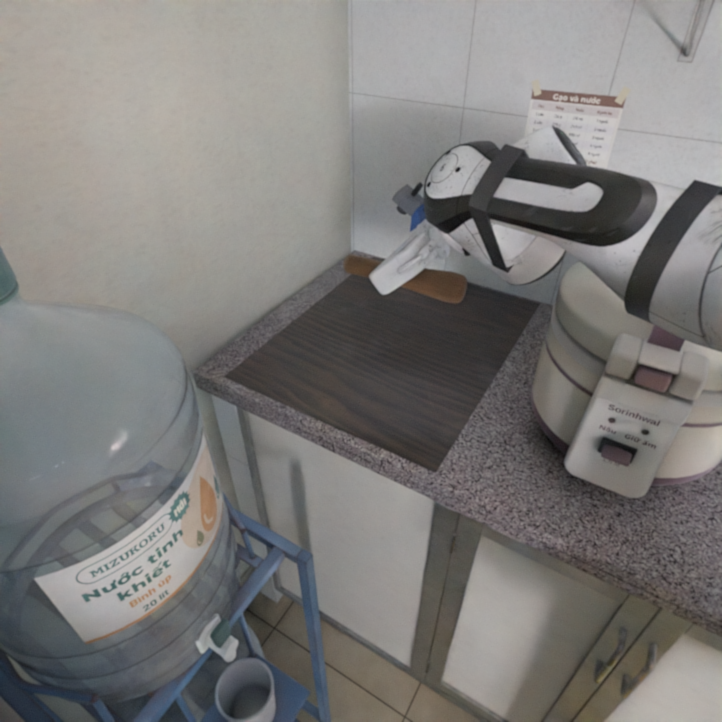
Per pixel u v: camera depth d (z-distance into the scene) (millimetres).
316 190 1096
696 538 667
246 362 948
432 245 669
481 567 845
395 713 1240
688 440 624
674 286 367
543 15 834
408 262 652
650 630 702
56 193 631
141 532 450
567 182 418
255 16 804
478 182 481
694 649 689
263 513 1163
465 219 513
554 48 850
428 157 1068
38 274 645
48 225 636
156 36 675
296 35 894
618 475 664
